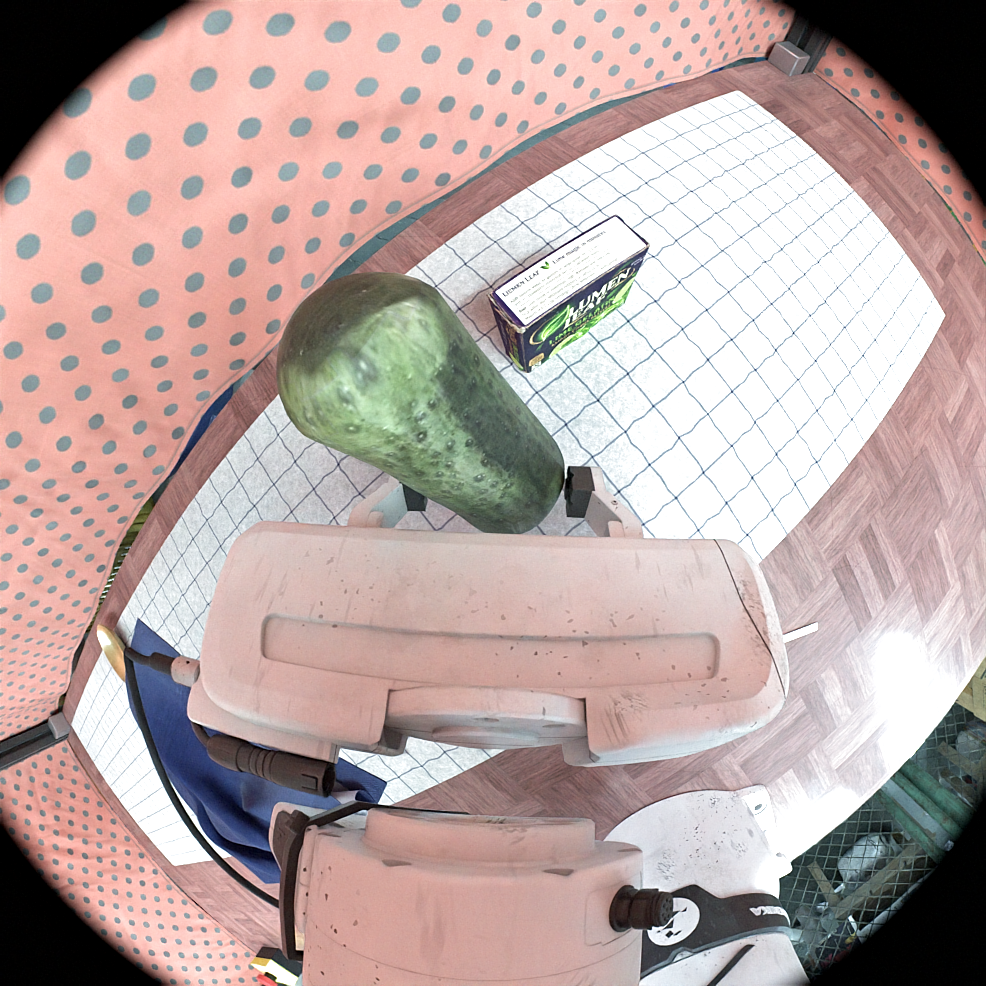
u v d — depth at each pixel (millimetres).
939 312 182
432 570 124
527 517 167
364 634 111
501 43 138
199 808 294
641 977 107
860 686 213
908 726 199
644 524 238
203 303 190
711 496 231
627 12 126
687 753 103
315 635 110
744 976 71
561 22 131
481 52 140
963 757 573
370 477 263
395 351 87
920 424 199
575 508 170
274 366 276
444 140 199
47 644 275
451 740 102
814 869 809
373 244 1050
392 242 260
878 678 209
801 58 152
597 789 249
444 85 153
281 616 113
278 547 129
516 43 142
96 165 71
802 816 219
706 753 236
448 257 251
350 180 197
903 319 193
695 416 231
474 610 115
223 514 283
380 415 93
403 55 120
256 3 54
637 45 162
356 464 264
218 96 91
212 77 79
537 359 228
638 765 244
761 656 95
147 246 129
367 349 84
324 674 100
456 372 103
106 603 325
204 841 99
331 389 86
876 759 205
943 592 195
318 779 88
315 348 84
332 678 99
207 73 75
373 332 84
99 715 344
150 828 349
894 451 206
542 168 241
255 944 343
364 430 95
